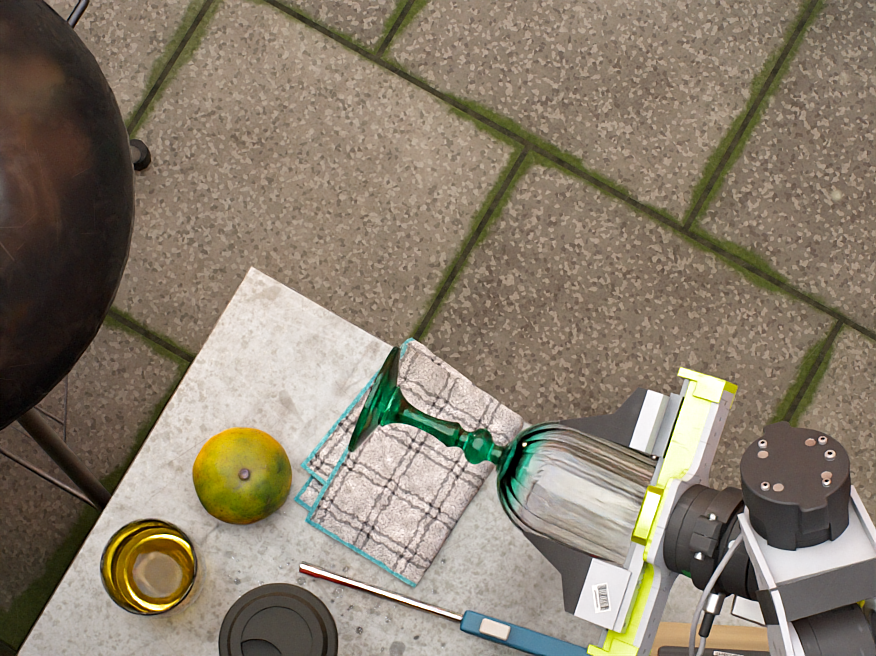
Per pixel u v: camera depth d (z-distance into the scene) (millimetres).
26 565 2491
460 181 2577
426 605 1648
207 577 1673
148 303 2549
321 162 2581
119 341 2540
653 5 2619
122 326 2544
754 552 1141
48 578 2488
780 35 2612
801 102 2596
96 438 2519
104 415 2524
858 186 2577
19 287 1712
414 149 2584
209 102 2595
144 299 2550
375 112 2593
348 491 1669
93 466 2513
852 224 2568
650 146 2586
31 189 1716
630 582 1230
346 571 1674
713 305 2549
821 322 2546
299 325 1711
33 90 1739
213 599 1670
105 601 1670
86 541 1678
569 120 2592
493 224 2567
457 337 2542
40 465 2513
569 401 2528
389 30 2613
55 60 1776
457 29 2613
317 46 2608
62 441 2198
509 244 2563
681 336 2542
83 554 1677
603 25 2614
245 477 1623
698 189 2576
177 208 2571
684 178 2579
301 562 1655
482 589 1672
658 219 2570
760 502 1133
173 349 2540
